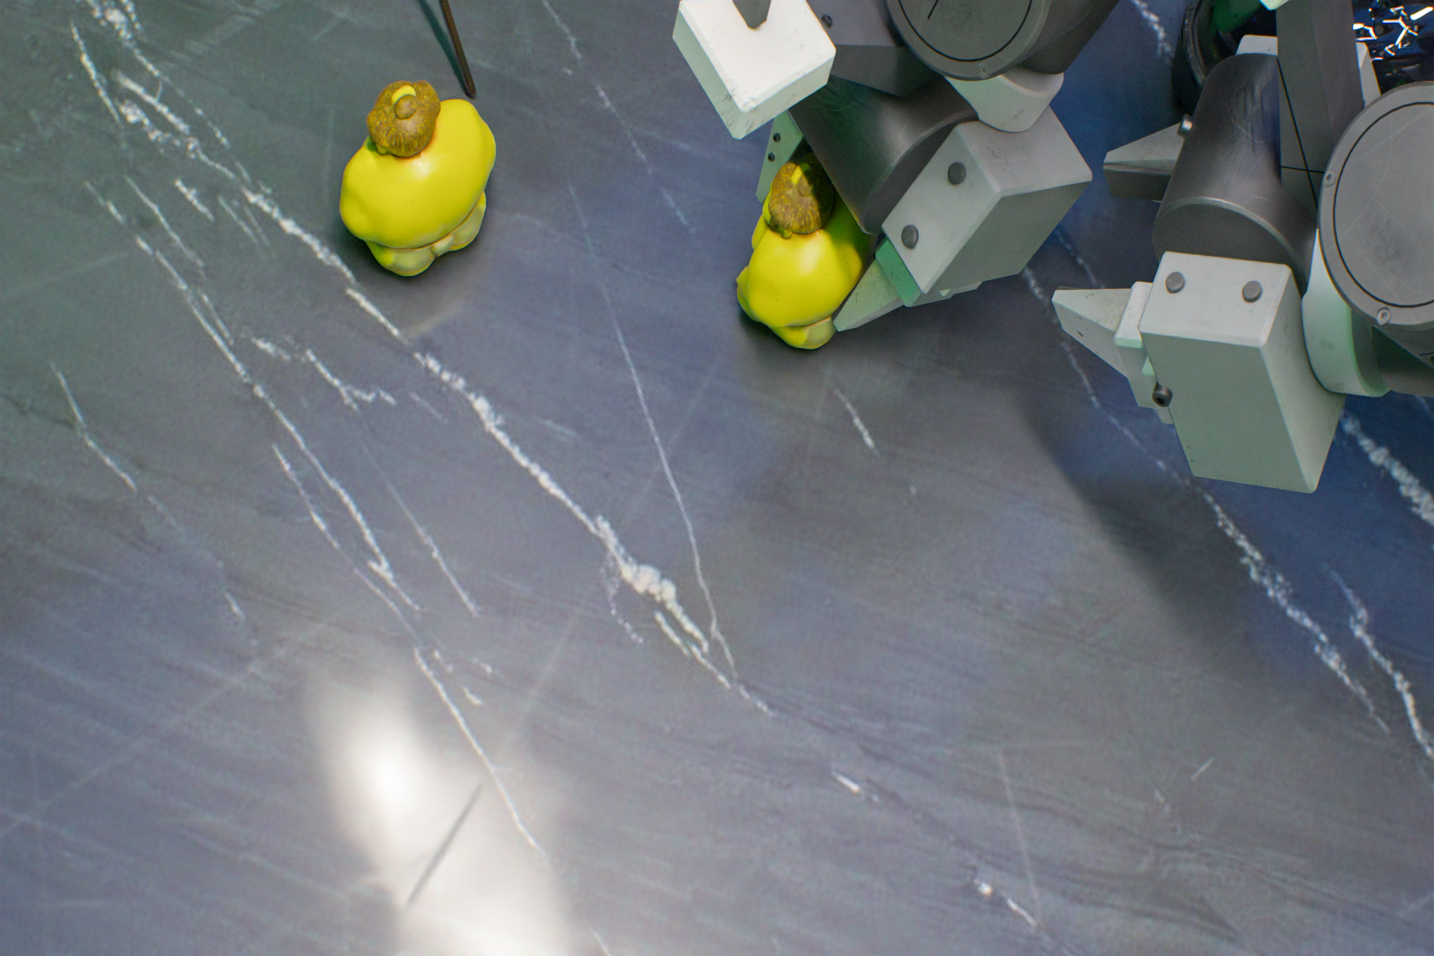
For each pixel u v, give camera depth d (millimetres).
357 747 1095
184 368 1141
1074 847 1099
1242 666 1125
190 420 1134
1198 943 1089
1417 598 1138
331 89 1183
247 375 1141
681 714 1107
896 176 1070
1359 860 1103
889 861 1093
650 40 1198
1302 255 987
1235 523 1144
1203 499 1147
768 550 1130
